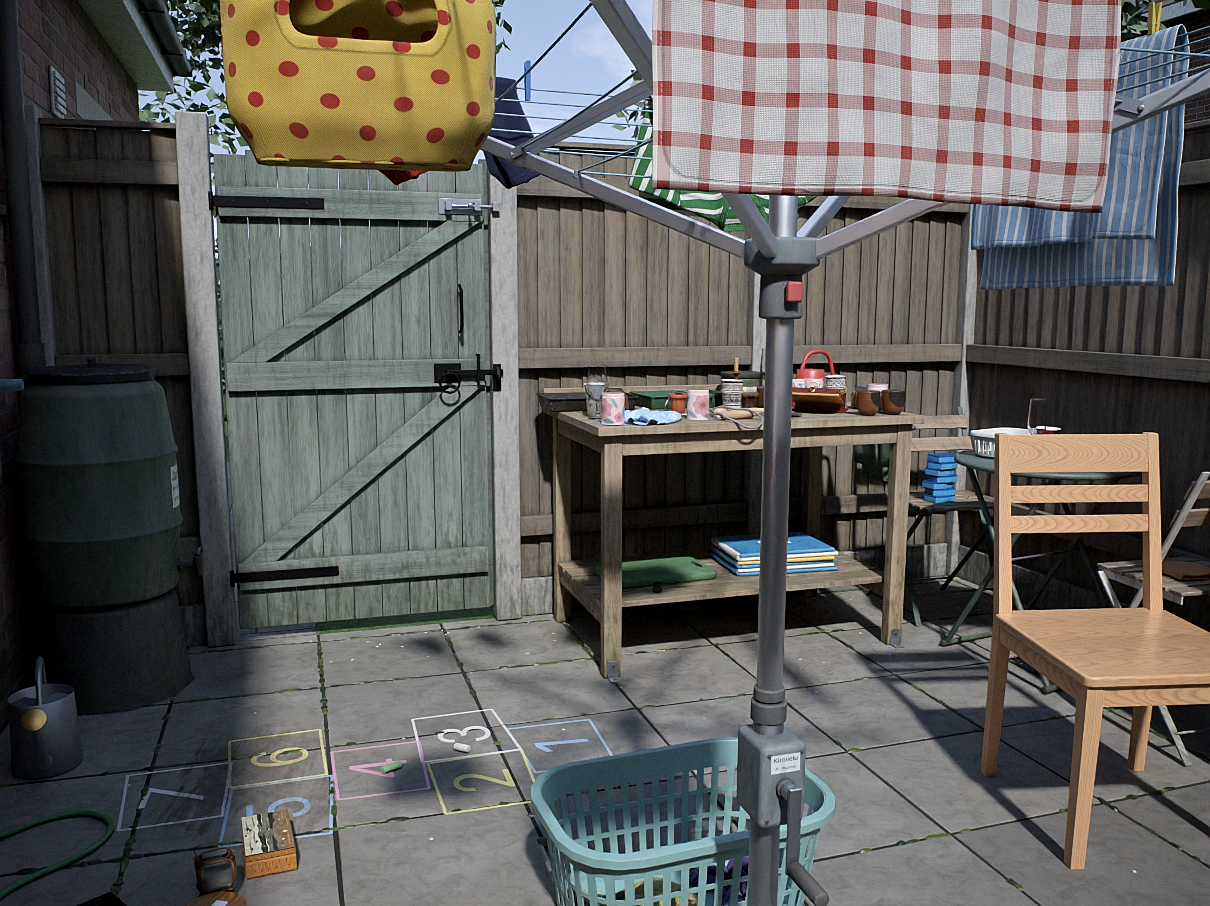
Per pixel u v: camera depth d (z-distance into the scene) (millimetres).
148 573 2991
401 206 3506
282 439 3524
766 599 1532
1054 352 3799
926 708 3011
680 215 1523
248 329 3434
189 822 2329
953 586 4328
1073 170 845
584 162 3723
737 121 748
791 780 1529
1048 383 3898
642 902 1774
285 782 2529
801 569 3648
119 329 3326
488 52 971
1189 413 3276
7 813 2357
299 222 3433
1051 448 2504
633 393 3746
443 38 944
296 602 3626
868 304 4188
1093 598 3693
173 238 3339
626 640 3626
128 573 2941
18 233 3050
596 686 3190
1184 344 3276
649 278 3870
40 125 3169
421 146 964
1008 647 2441
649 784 2535
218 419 3416
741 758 1591
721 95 739
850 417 3379
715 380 4024
